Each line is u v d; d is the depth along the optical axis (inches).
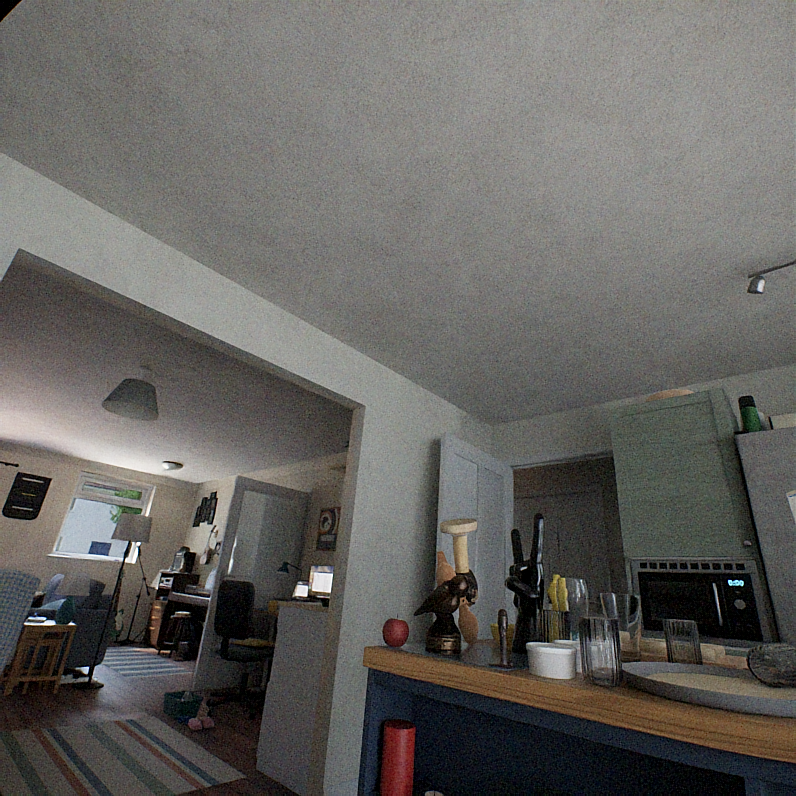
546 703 27.55
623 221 68.52
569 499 177.94
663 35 45.23
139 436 199.47
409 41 47.52
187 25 47.19
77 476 250.19
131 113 57.02
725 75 48.23
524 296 87.78
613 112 53.09
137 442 209.32
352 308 95.64
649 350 102.97
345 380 107.68
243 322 89.34
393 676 36.55
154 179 66.77
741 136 54.53
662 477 94.20
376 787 35.70
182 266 81.75
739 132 54.08
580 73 49.32
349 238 76.16
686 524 88.37
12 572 116.61
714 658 38.59
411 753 35.42
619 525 162.08
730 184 60.97
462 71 50.02
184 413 166.05
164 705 132.11
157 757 99.48
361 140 58.88
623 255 75.31
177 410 163.48
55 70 52.08
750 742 20.97
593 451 128.64
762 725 20.90
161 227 76.23
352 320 100.00
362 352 113.44
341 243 77.42
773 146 55.34
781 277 77.24
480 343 105.51
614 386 121.43
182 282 81.13
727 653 77.32
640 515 94.56
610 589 156.33
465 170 62.16
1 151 63.19
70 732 108.65
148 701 141.67
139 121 58.02
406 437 120.50
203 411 162.56
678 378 114.56
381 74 50.89
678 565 87.80
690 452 92.23
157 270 77.99
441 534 108.58
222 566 175.00
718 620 79.97
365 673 93.93
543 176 62.15
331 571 171.69
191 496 296.43
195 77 52.36
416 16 45.32
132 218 74.60
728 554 82.00
